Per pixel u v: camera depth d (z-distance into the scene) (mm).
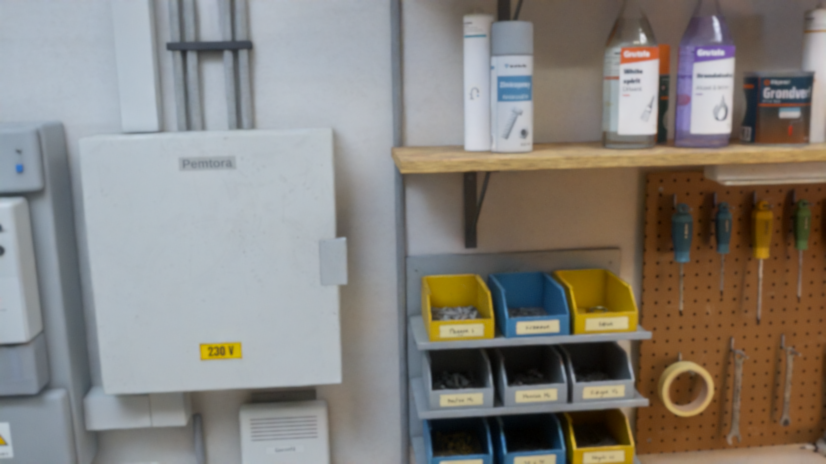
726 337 1445
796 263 1427
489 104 1225
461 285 1382
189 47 1262
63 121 1294
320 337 1288
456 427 1434
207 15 1280
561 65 1345
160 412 1344
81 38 1271
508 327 1248
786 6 1357
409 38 1315
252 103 1314
